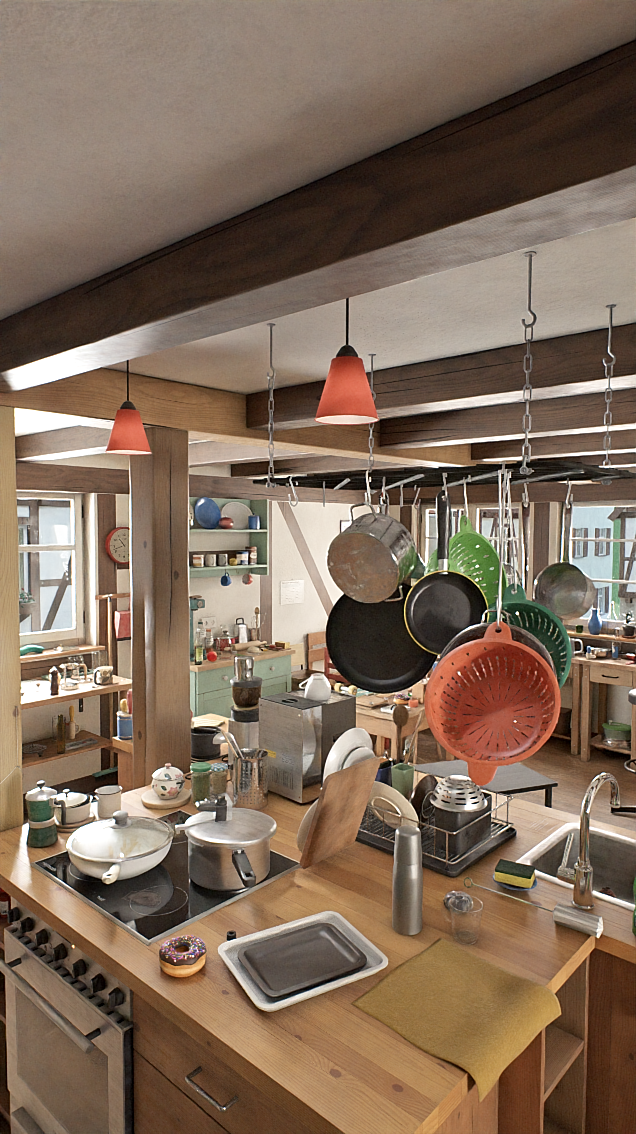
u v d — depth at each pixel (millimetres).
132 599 2774
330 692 2607
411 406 2410
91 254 1438
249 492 5958
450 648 1570
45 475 4623
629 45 802
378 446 3624
